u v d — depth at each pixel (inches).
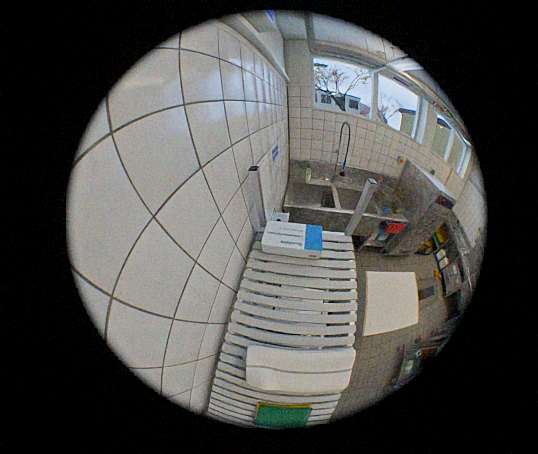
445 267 36.14
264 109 21.05
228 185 14.67
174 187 7.14
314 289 30.36
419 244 51.26
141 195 4.56
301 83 37.11
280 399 4.47
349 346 10.05
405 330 29.89
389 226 50.43
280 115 36.31
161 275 6.05
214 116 9.02
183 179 7.86
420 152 37.82
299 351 9.86
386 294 28.88
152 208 5.51
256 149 21.52
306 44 17.37
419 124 28.33
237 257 19.25
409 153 42.93
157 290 5.41
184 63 2.50
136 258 4.22
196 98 5.95
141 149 3.72
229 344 11.44
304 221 66.14
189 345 6.59
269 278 18.72
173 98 4.06
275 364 8.44
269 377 6.78
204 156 9.58
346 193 71.23
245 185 19.60
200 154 9.02
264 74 15.66
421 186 36.63
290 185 71.90
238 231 19.00
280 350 9.95
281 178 52.59
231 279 17.36
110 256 2.39
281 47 18.30
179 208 7.92
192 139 7.64
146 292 4.43
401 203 53.26
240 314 14.81
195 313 8.98
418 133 32.79
